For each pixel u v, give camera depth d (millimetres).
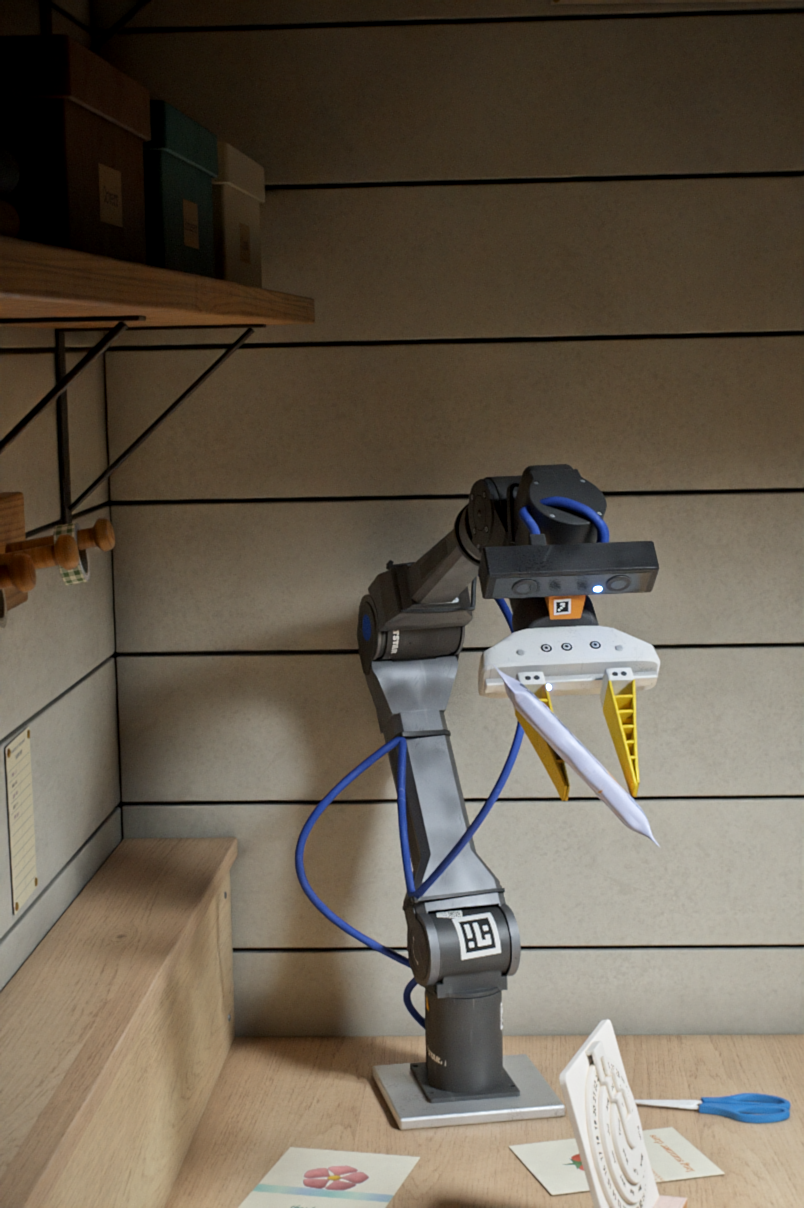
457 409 1983
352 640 2013
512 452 1985
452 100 1951
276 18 1951
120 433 2002
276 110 1960
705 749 2007
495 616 2003
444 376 1980
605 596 1996
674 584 1991
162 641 2023
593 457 1981
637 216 1954
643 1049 1996
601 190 1953
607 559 1556
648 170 1949
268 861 2043
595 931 2034
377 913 2043
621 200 1953
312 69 1954
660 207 1952
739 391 1967
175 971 1720
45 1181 1215
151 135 1256
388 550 2002
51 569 1759
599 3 1932
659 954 2032
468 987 1849
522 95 1947
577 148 1950
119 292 975
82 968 1615
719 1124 1802
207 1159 1750
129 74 1964
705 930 2028
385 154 1960
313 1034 2059
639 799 2024
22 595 1577
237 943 2054
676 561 1988
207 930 1894
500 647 1569
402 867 2036
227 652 2036
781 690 1997
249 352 1987
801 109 1935
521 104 1948
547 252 1962
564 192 1955
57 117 994
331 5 1947
